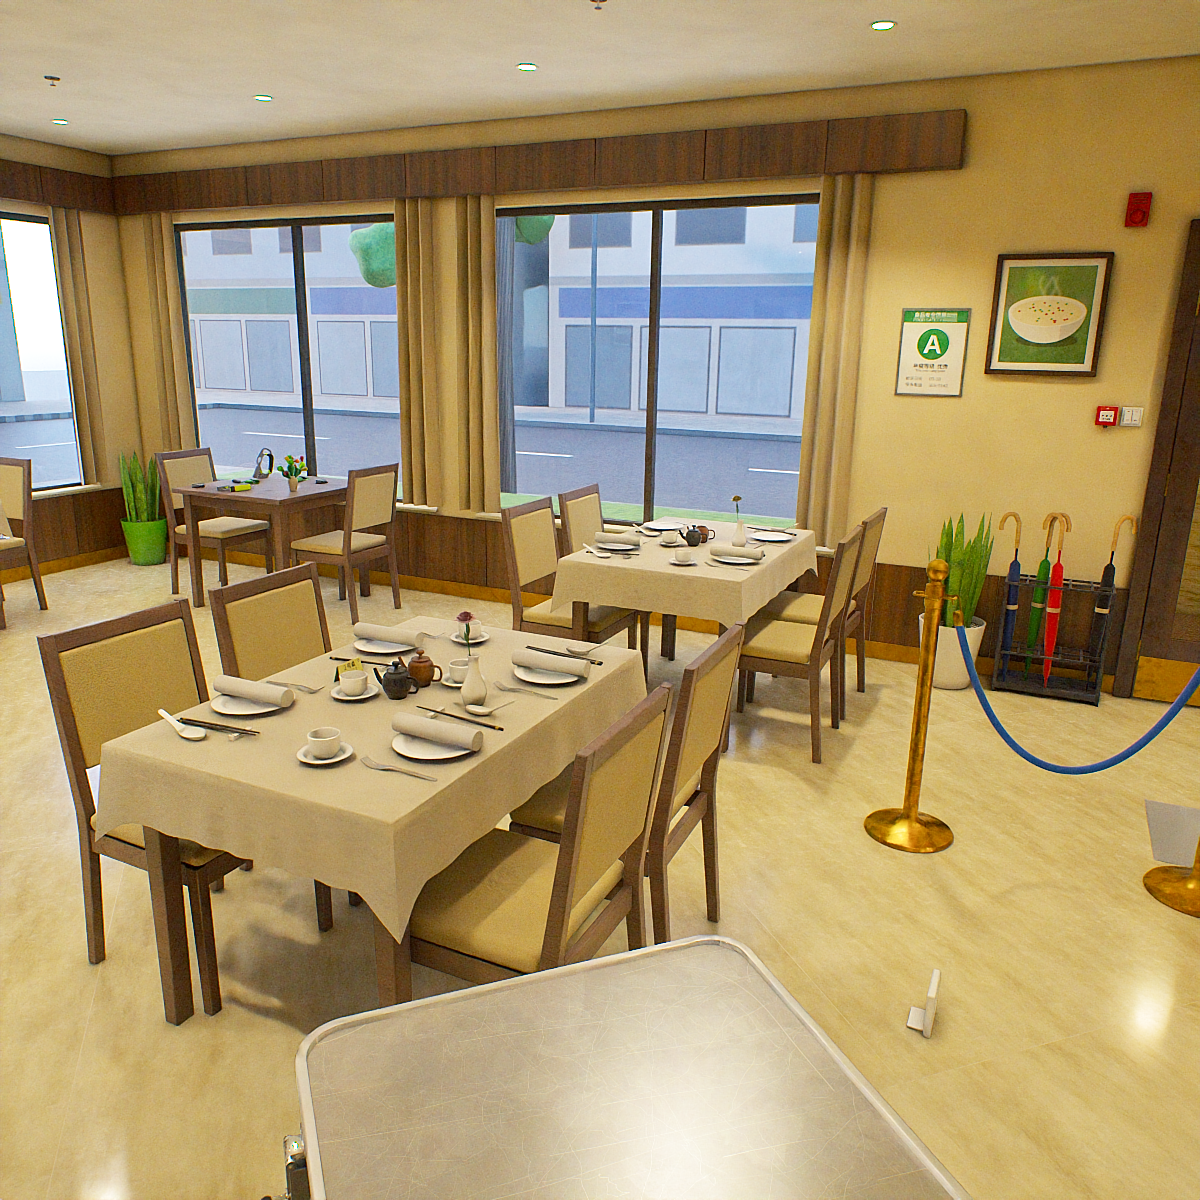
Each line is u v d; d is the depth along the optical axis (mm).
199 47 4215
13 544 5672
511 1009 1265
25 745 3966
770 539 4483
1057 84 4313
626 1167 1026
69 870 3050
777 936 2773
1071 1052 2335
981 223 4570
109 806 2179
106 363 6992
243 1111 2114
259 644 2978
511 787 2240
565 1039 1212
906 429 4931
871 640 5254
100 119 5669
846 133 4631
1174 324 4281
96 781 3658
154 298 6860
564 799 2578
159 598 6208
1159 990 2567
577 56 4252
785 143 4761
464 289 5787
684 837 2581
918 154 4519
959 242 4628
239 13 3762
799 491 5153
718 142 4897
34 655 5072
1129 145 4251
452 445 6143
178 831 2103
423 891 2138
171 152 6575
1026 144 4417
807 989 2547
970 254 4620
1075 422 4593
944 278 4693
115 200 6749
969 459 4834
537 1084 1138
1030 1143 2065
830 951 2708
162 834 2234
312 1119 1070
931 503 4962
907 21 3721
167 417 7093
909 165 4546
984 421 4764
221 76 4682
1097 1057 2320
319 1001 2468
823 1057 1189
